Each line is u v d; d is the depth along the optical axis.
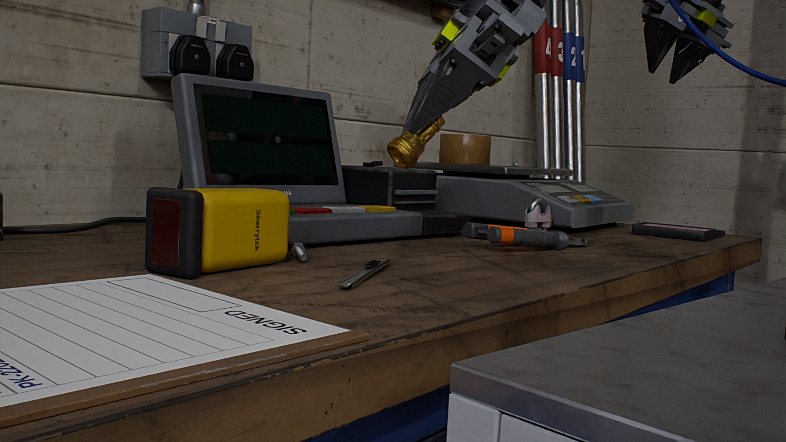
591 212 1.061
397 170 0.918
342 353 0.358
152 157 0.930
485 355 0.372
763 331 0.462
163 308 0.415
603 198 1.183
